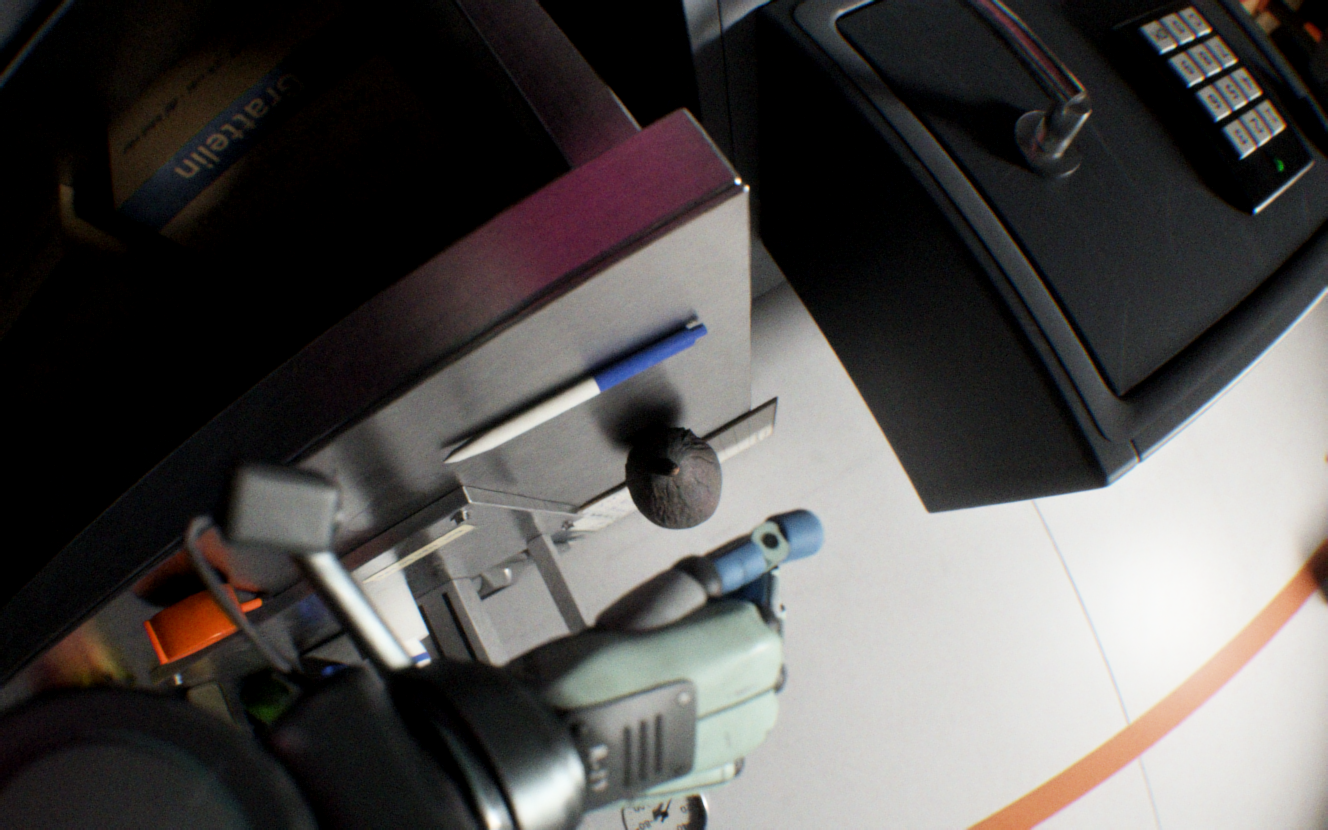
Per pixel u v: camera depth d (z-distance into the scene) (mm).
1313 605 550
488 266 231
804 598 790
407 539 383
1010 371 282
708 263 252
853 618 770
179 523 259
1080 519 699
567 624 583
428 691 145
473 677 147
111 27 511
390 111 677
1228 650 600
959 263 278
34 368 731
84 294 682
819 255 477
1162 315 238
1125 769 631
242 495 125
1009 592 717
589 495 604
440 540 425
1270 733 549
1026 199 264
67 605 278
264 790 98
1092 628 677
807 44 302
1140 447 236
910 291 353
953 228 272
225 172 632
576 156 262
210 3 559
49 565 286
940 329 340
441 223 1000
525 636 882
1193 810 579
